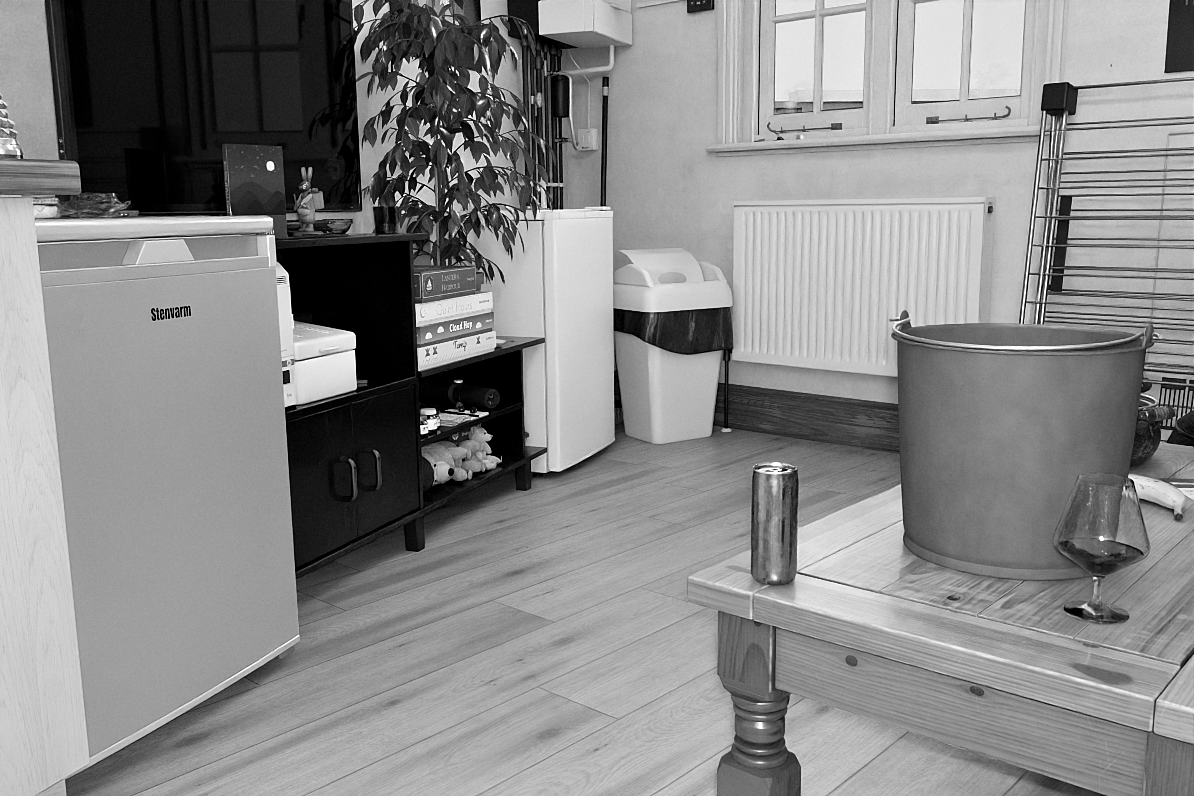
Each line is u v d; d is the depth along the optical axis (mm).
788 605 1188
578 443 3520
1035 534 1229
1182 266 3022
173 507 1709
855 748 1717
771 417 4058
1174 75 2971
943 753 1698
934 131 3534
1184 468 1755
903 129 3604
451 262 3194
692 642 2141
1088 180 3136
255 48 2421
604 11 3974
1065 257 3119
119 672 1628
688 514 3029
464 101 2923
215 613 1812
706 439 3996
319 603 2378
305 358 2283
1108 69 3080
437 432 2826
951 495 1264
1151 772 984
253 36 2413
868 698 1177
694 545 2752
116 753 1729
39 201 1518
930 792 1586
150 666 1683
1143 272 3091
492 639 2168
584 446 3566
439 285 2731
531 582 2495
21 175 1231
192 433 1739
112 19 2048
